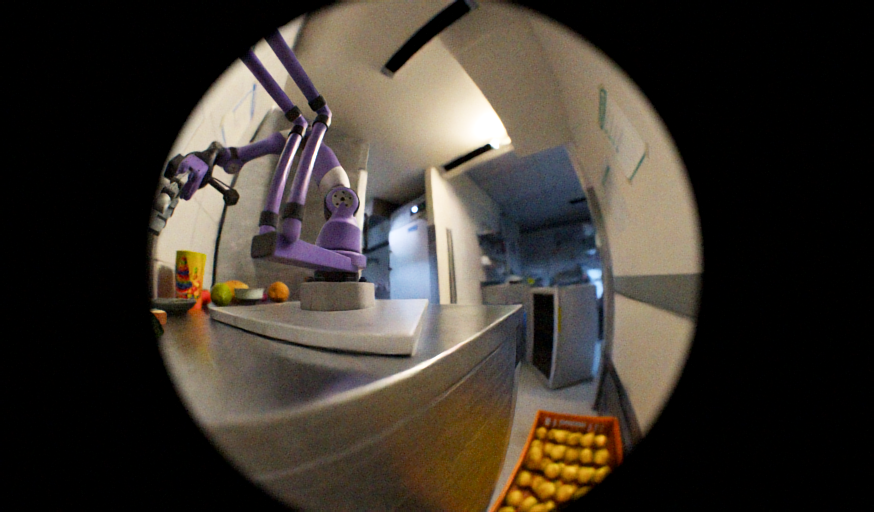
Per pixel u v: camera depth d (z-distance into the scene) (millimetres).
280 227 569
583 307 958
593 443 241
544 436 413
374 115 880
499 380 191
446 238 1535
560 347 967
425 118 949
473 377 140
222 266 375
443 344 136
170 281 122
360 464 51
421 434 85
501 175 2114
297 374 71
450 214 1647
